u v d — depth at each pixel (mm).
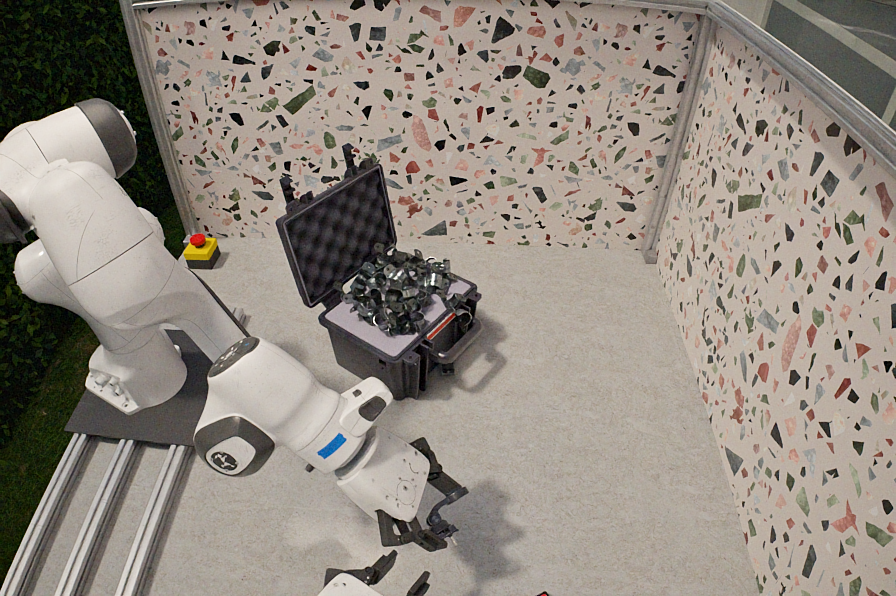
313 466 641
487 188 1381
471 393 1123
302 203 1001
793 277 800
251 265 1411
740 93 968
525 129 1270
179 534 868
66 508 880
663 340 1243
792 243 804
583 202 1400
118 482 909
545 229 1460
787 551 748
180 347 1143
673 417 1082
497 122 1260
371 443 658
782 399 813
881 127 577
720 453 1015
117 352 935
